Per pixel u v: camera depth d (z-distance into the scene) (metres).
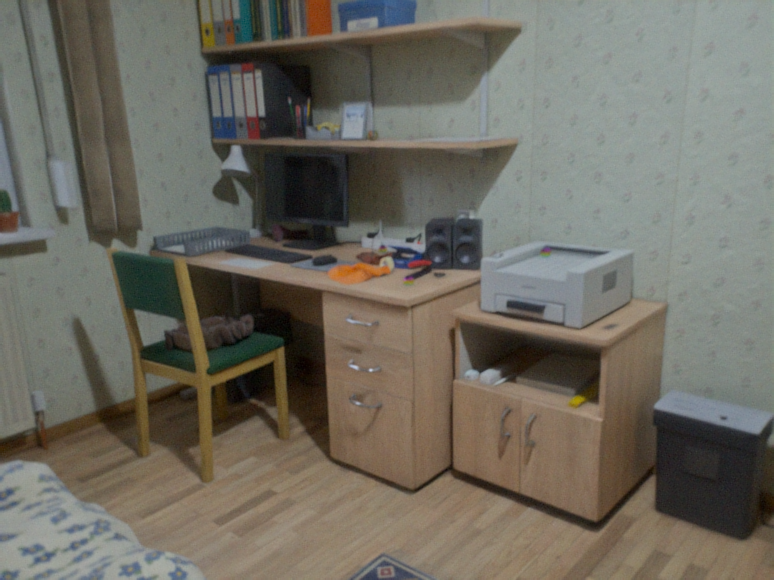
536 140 2.639
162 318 3.370
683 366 2.478
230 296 3.656
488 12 2.644
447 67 2.816
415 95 2.943
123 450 2.935
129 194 3.022
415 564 2.149
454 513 2.406
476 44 2.631
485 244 2.882
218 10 3.149
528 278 2.252
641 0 2.310
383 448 2.545
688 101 2.283
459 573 2.105
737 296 2.318
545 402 2.299
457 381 2.495
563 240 2.657
